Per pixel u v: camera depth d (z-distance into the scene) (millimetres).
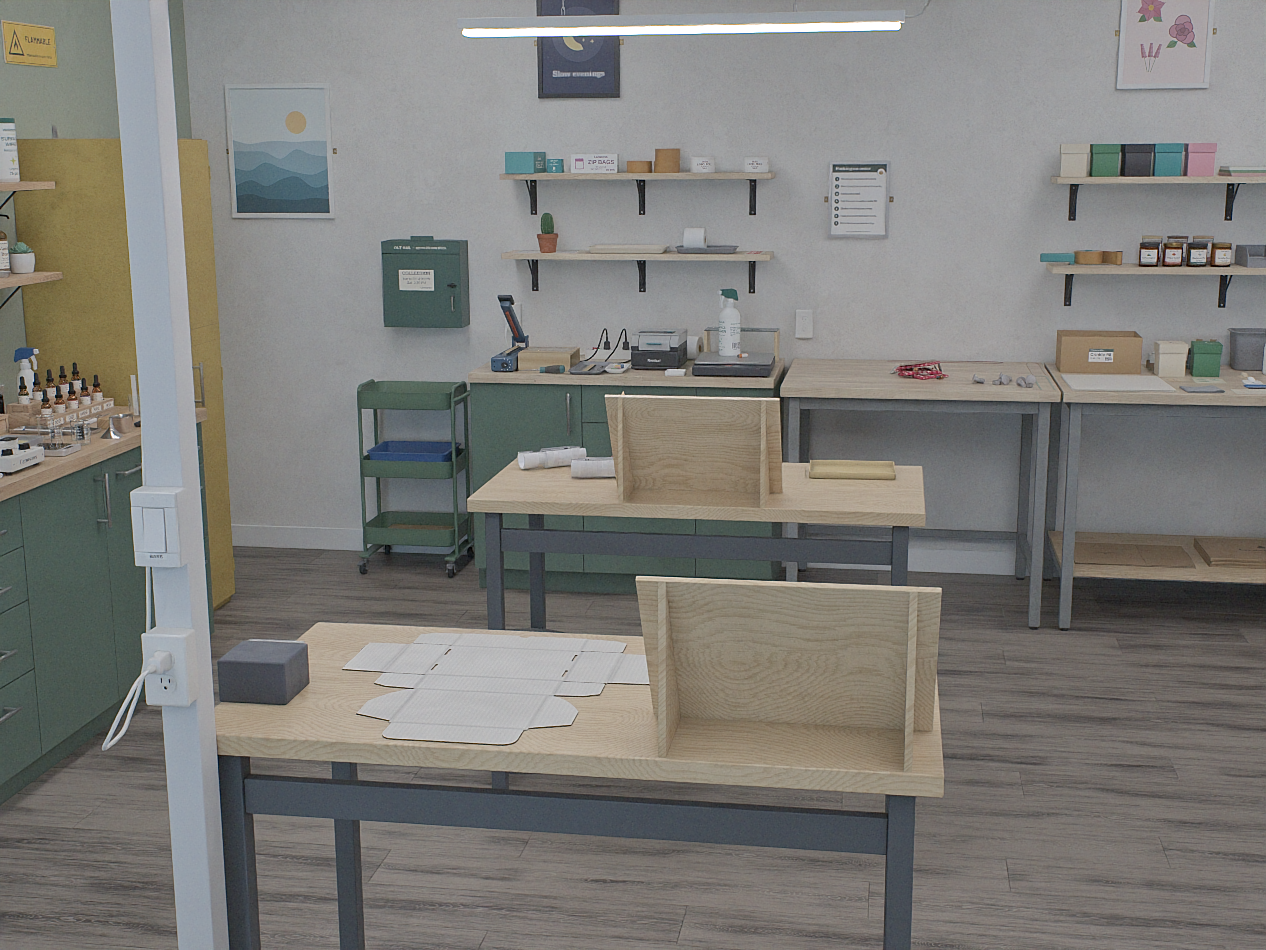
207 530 5450
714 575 6193
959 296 6387
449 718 2561
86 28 5876
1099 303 6305
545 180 6561
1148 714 4979
